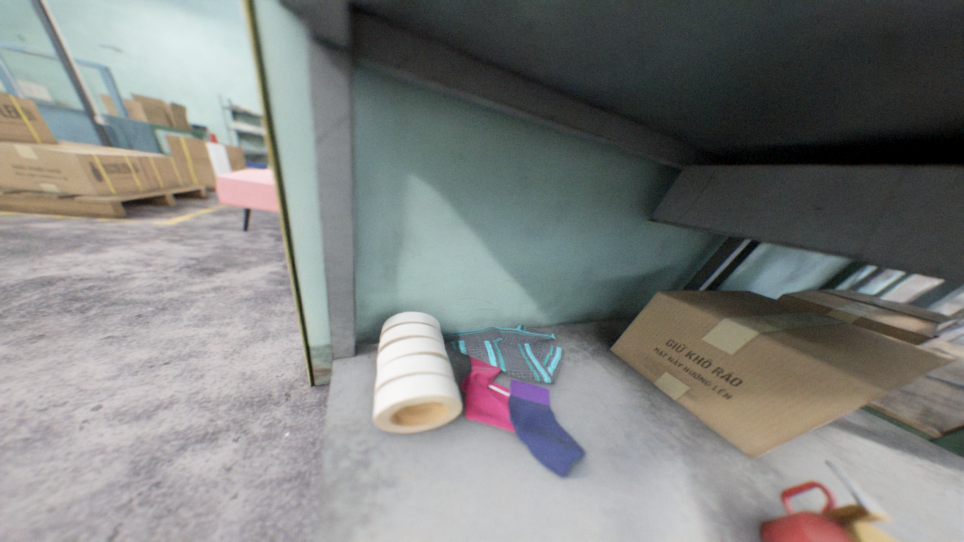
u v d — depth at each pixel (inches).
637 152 17.09
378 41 9.45
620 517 11.74
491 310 24.86
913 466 17.50
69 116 89.24
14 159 47.21
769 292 51.53
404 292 19.89
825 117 10.78
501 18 8.04
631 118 14.71
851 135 12.06
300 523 14.08
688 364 19.11
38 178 49.56
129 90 154.70
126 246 42.94
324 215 12.27
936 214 10.47
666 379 20.44
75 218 51.10
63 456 15.17
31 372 19.70
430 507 10.93
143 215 59.73
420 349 15.21
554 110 13.12
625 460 14.46
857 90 8.60
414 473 12.08
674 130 15.48
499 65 11.11
